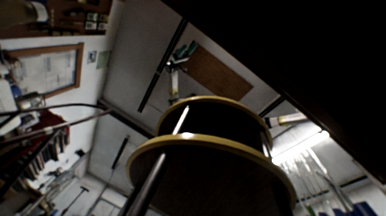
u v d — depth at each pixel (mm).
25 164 388
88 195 5035
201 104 495
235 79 2260
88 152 4384
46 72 1546
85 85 2333
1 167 1161
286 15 344
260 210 385
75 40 1639
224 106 480
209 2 296
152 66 2432
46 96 1710
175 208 498
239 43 325
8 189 342
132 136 3604
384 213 2378
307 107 372
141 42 2244
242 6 354
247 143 548
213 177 339
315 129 2431
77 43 1691
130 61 2466
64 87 1934
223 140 287
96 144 4229
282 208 258
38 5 303
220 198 389
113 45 2357
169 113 547
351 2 301
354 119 446
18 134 1076
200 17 313
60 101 2015
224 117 504
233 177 323
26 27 1082
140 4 1949
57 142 1772
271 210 374
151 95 2770
